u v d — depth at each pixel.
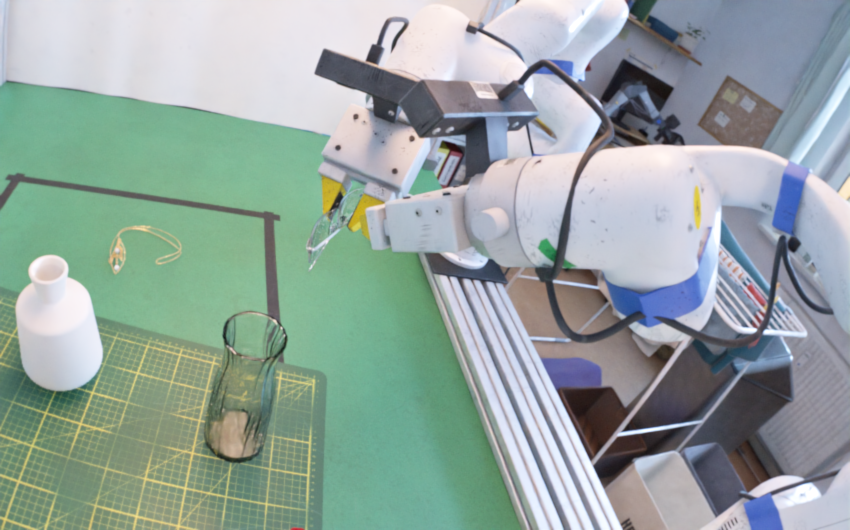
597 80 2.956
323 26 1.166
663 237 0.246
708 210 0.310
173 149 1.032
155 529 0.456
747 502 0.359
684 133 3.015
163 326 0.677
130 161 0.937
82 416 0.513
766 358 1.511
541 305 2.544
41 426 0.474
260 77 1.207
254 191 1.030
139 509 0.465
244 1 1.067
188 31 1.075
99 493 0.455
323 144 1.320
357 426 0.688
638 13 2.538
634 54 2.877
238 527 0.503
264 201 1.016
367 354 0.805
